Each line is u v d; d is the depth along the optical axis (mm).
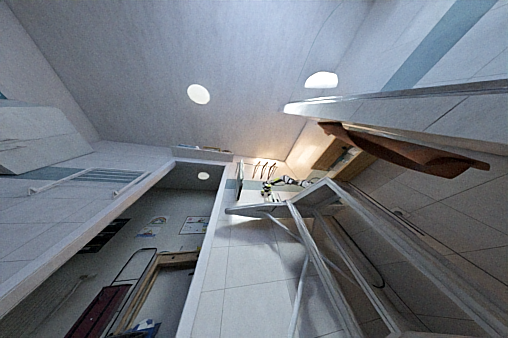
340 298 427
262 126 2079
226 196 1329
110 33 1195
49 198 924
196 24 1213
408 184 778
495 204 517
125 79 1452
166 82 1514
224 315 583
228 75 1531
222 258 794
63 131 1275
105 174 1267
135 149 1873
